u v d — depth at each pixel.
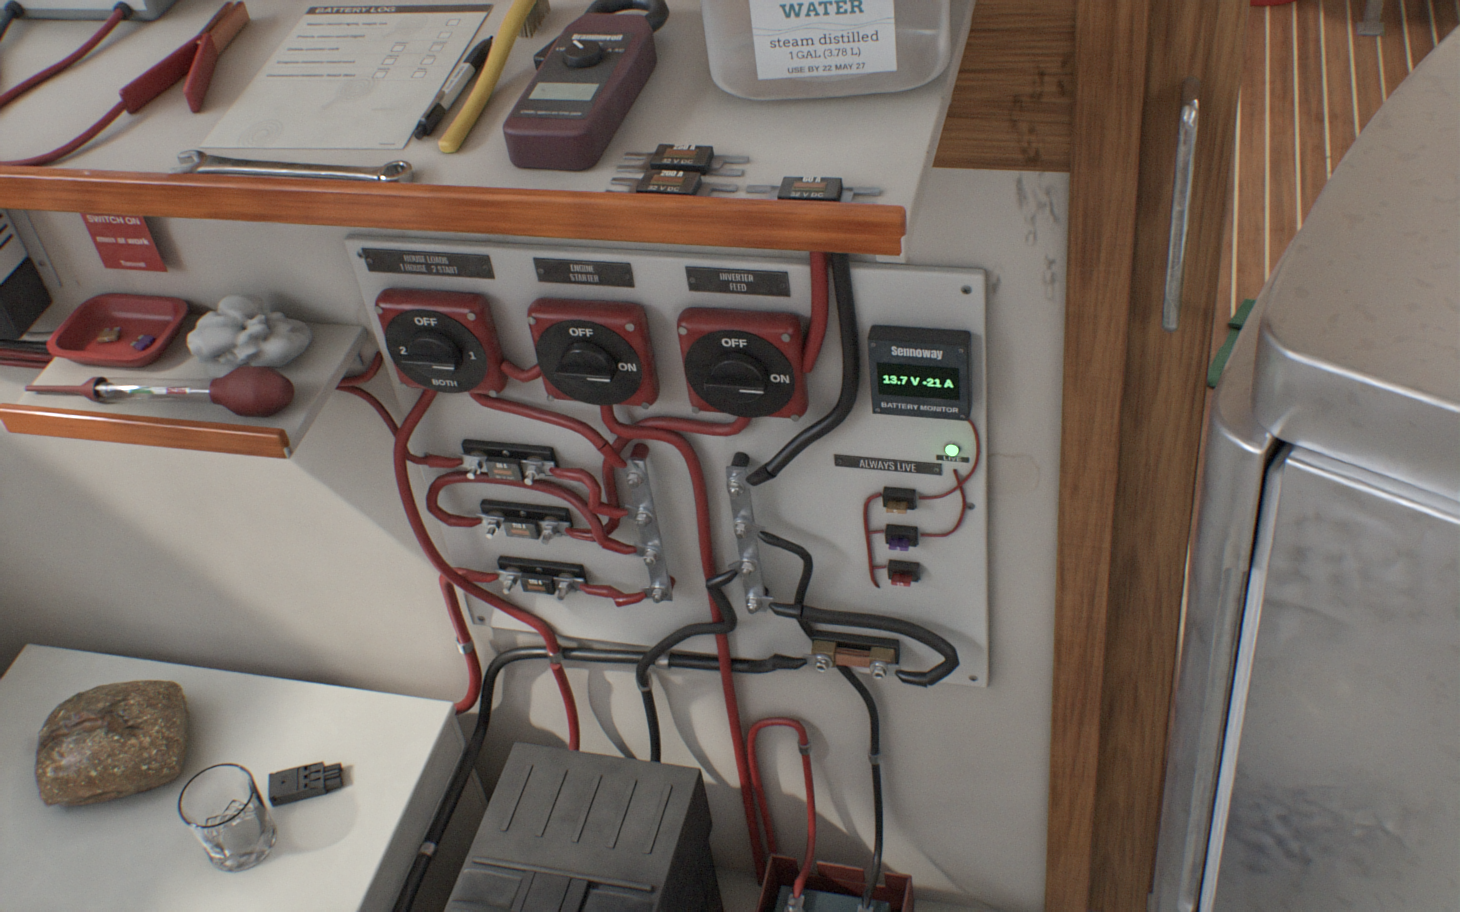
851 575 1.572
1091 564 1.478
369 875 1.671
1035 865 1.854
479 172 1.011
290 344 1.460
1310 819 1.482
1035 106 1.184
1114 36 1.118
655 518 1.552
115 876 1.707
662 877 1.691
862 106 1.017
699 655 1.741
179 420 1.421
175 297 1.561
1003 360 1.356
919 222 1.281
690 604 1.666
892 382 1.357
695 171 0.976
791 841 1.949
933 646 1.566
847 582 1.581
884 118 1.003
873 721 1.716
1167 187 1.221
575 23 1.085
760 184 0.963
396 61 1.136
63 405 1.482
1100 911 1.914
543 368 1.439
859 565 1.559
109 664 1.943
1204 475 1.334
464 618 1.804
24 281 1.558
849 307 1.333
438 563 1.651
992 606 1.569
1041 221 1.251
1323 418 1.209
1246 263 2.836
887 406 1.378
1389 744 1.357
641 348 1.399
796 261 1.331
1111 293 1.267
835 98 1.028
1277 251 2.852
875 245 0.914
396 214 0.990
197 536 1.826
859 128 0.998
